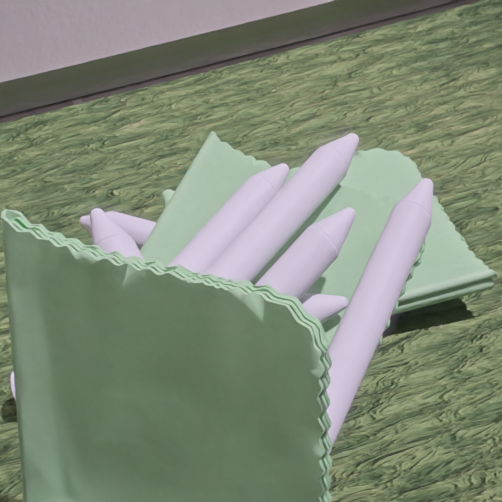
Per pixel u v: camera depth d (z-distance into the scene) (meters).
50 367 0.398
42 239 0.380
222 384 0.370
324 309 0.446
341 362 0.427
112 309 0.378
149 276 0.367
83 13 0.642
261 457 0.374
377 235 0.463
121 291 0.374
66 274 0.381
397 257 0.441
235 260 0.450
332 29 0.701
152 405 0.385
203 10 0.662
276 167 0.484
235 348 0.363
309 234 0.440
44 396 0.403
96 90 0.669
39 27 0.637
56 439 0.408
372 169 0.546
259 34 0.687
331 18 0.698
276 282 0.436
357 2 0.699
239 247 0.453
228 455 0.379
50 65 0.646
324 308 0.446
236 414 0.371
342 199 0.475
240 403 0.369
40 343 0.395
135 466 0.397
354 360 0.428
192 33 0.665
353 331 0.431
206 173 0.503
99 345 0.386
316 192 0.465
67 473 0.411
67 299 0.384
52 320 0.390
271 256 0.458
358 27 0.704
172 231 0.495
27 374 0.401
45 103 0.662
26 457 0.413
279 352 0.356
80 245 0.379
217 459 0.381
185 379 0.376
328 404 0.359
